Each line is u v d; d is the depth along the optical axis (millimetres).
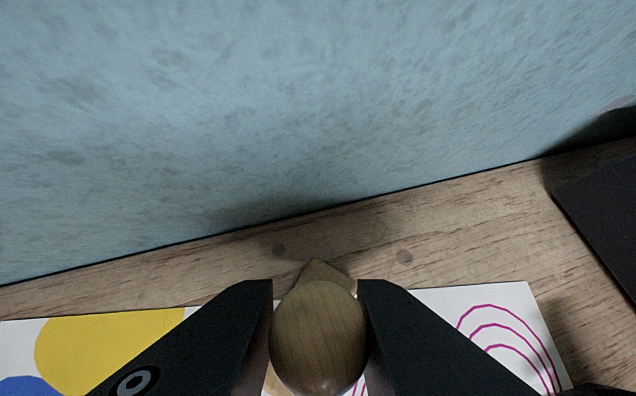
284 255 143
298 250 145
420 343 57
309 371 57
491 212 176
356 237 154
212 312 68
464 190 182
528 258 162
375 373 60
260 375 68
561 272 160
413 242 157
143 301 123
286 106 73
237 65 57
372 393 63
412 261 151
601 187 157
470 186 184
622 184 147
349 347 60
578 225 172
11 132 55
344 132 94
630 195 145
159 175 84
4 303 116
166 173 84
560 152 225
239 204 122
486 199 180
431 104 94
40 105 52
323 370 57
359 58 65
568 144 208
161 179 86
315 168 112
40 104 51
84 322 115
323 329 59
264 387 99
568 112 144
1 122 52
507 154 182
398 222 162
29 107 51
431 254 155
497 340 135
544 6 68
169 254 135
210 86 60
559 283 157
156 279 128
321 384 57
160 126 66
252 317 66
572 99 129
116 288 124
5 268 109
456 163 165
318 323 60
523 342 136
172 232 128
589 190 163
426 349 55
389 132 104
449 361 52
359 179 140
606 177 154
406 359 52
